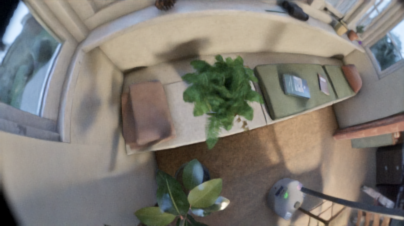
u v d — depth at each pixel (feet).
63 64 0.679
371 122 2.243
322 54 2.709
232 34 1.861
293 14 1.157
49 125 0.511
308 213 2.365
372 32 1.200
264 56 2.420
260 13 1.163
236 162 3.220
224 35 1.858
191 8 1.050
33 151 0.251
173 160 3.097
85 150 0.877
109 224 0.766
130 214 1.223
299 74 2.176
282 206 2.481
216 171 3.121
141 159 2.224
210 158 3.195
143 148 1.766
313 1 1.095
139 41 1.496
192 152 3.195
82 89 0.942
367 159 3.631
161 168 3.011
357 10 0.885
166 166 3.038
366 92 2.243
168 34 1.569
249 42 2.123
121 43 1.379
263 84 2.027
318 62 2.670
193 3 1.085
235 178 3.107
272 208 2.567
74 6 0.487
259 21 1.608
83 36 0.849
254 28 1.764
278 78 2.083
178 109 1.970
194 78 1.302
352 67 2.144
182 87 2.069
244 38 1.997
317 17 1.429
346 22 1.373
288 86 1.966
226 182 3.063
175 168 3.049
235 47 2.221
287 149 3.417
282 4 1.236
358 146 3.269
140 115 1.606
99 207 0.767
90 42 0.867
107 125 1.393
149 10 1.020
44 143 0.378
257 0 1.249
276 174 3.202
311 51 2.556
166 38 1.633
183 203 0.878
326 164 3.383
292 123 3.648
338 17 1.306
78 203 0.531
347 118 3.328
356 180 3.259
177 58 2.177
